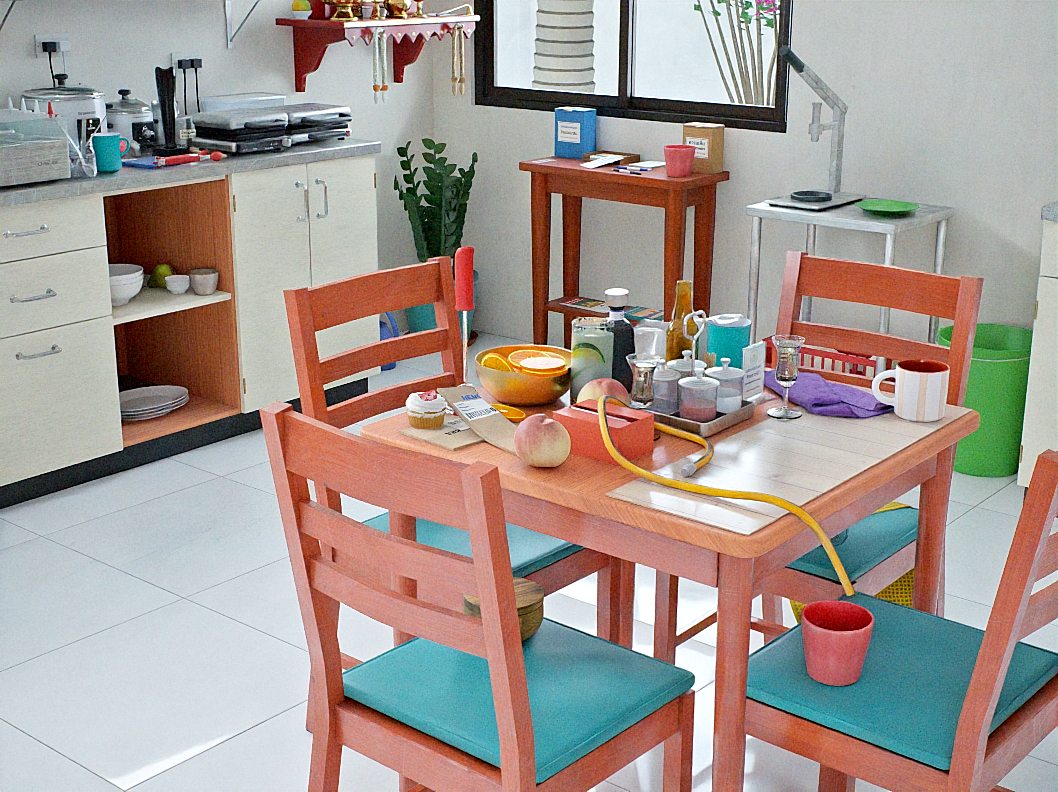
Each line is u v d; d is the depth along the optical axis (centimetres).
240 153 457.2
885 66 462.4
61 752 287.0
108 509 410.1
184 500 416.8
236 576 366.9
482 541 179.6
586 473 219.5
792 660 225.2
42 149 395.4
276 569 371.0
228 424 467.8
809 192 465.2
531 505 224.0
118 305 437.0
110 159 416.0
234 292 453.8
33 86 452.1
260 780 277.5
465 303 241.8
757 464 222.6
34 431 406.1
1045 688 223.8
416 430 237.4
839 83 473.7
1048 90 431.7
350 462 190.2
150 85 484.5
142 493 422.1
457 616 190.7
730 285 517.4
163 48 485.7
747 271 511.6
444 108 585.0
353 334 493.8
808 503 207.9
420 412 236.8
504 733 192.2
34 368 402.4
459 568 185.7
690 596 356.2
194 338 470.1
